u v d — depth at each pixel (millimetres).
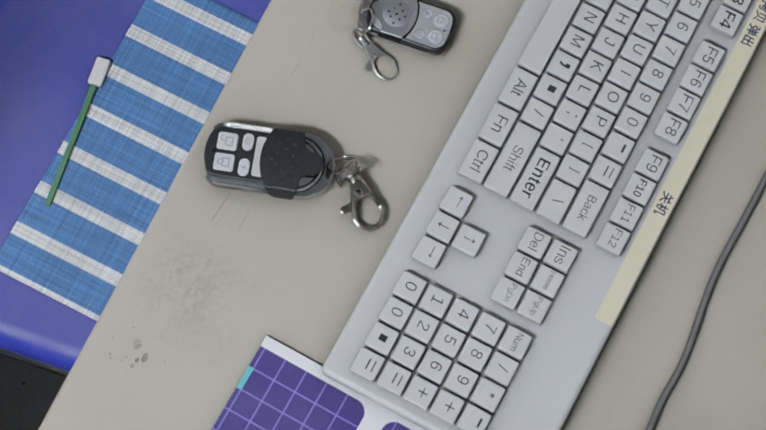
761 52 1340
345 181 1306
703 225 1307
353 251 1299
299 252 1298
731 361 1283
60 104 1602
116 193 1581
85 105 1596
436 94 1329
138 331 1283
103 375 1275
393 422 1266
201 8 1624
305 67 1333
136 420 1267
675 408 1274
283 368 1275
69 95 1604
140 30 1618
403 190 1311
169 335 1282
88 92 1599
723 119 1327
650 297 1294
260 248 1299
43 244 1569
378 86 1330
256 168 1296
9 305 1557
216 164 1296
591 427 1270
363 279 1294
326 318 1287
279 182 1291
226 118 1322
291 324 1285
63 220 1574
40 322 1554
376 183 1312
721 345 1286
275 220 1304
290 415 1266
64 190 1581
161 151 1591
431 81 1331
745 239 1305
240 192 1309
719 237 1305
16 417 2021
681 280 1297
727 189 1314
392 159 1316
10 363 2036
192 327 1284
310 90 1328
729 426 1272
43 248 1568
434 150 1318
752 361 1283
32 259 1566
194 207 1305
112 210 1577
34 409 2024
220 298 1289
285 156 1296
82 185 1582
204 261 1296
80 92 1605
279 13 1343
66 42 1616
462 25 1342
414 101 1327
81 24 1621
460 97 1329
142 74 1608
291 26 1340
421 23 1331
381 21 1329
